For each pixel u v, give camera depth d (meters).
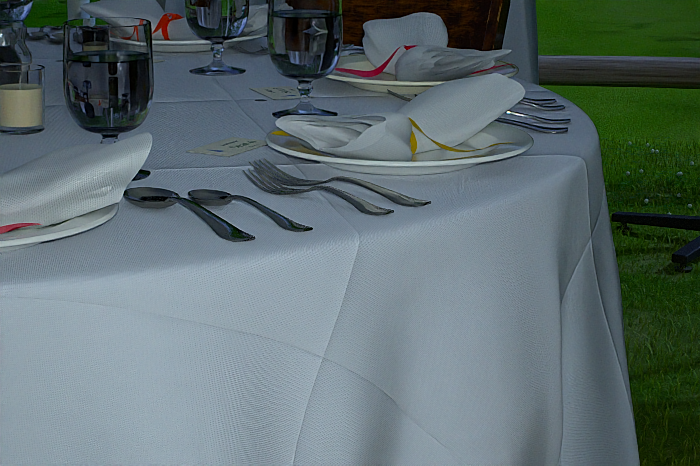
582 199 1.690
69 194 1.297
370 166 1.564
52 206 1.308
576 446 1.788
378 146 1.524
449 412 1.470
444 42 2.177
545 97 2.014
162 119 1.859
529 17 4.497
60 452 1.249
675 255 4.218
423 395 1.448
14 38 1.908
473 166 1.620
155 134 1.773
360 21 3.118
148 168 1.604
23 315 1.219
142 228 1.373
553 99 1.975
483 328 1.473
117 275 1.246
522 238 1.516
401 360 1.412
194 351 1.263
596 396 1.791
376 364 1.376
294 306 1.319
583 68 5.205
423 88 2.013
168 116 1.877
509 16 4.237
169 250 1.304
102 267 1.257
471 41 3.011
